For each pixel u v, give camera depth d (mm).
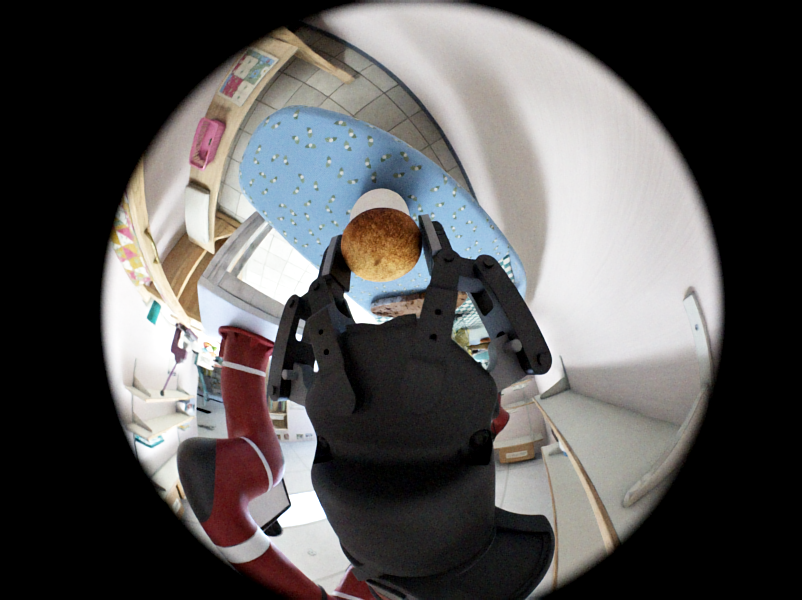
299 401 53
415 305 262
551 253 344
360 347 54
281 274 1119
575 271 254
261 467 88
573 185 117
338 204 109
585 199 110
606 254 121
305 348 70
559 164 112
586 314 254
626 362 95
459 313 350
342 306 84
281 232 113
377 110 308
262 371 260
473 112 170
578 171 83
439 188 110
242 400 167
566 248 255
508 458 999
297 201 92
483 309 73
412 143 506
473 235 161
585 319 264
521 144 158
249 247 392
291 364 59
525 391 1372
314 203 100
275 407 2050
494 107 106
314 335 52
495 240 169
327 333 51
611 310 145
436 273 62
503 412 564
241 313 165
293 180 74
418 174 97
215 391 2914
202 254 289
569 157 78
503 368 50
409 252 80
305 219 111
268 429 188
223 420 1238
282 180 70
